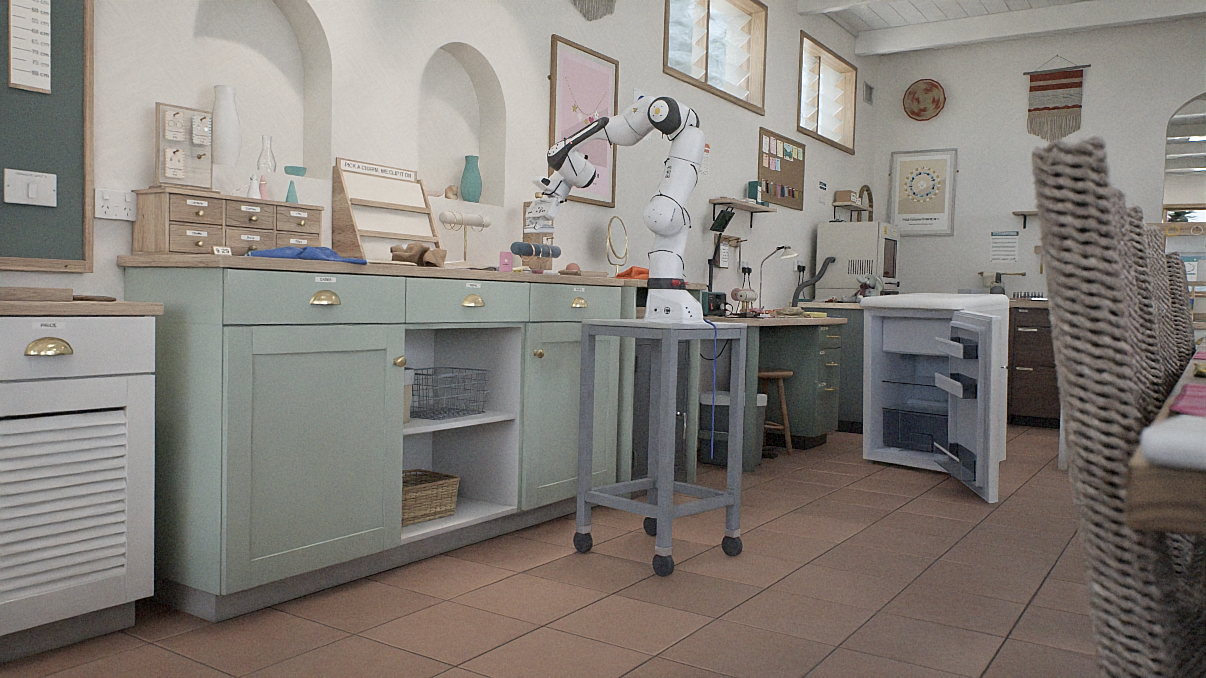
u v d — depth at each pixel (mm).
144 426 2259
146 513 2274
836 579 2879
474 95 3864
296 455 2482
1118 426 837
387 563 2850
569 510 3650
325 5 3036
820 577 2896
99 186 2455
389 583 2720
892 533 3481
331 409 2573
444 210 3546
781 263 6290
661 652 2250
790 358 5425
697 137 2978
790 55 6243
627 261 4657
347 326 2596
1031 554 3236
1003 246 7306
